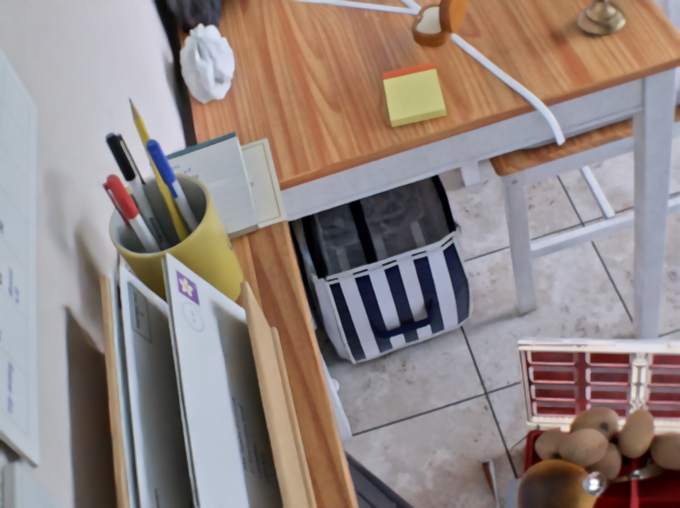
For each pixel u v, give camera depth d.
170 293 0.636
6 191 0.567
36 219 0.639
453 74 1.345
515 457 1.759
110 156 0.910
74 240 0.712
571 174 2.153
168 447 0.595
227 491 0.561
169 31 1.602
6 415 0.467
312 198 1.352
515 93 1.295
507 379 1.866
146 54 1.296
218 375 0.628
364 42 1.433
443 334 1.965
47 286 0.620
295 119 1.359
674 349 1.469
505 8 1.413
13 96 0.633
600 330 1.886
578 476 1.520
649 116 1.361
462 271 1.806
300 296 0.749
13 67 0.685
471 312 1.948
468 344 1.937
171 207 0.726
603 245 2.012
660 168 1.454
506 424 1.806
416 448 1.817
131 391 0.587
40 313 0.591
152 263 0.685
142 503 0.536
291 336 0.727
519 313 1.954
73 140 0.793
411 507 1.324
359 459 1.830
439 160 1.350
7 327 0.505
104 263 0.775
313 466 0.655
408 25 1.436
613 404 1.655
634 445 1.595
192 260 0.694
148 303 0.668
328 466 0.652
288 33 1.489
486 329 1.948
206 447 0.567
